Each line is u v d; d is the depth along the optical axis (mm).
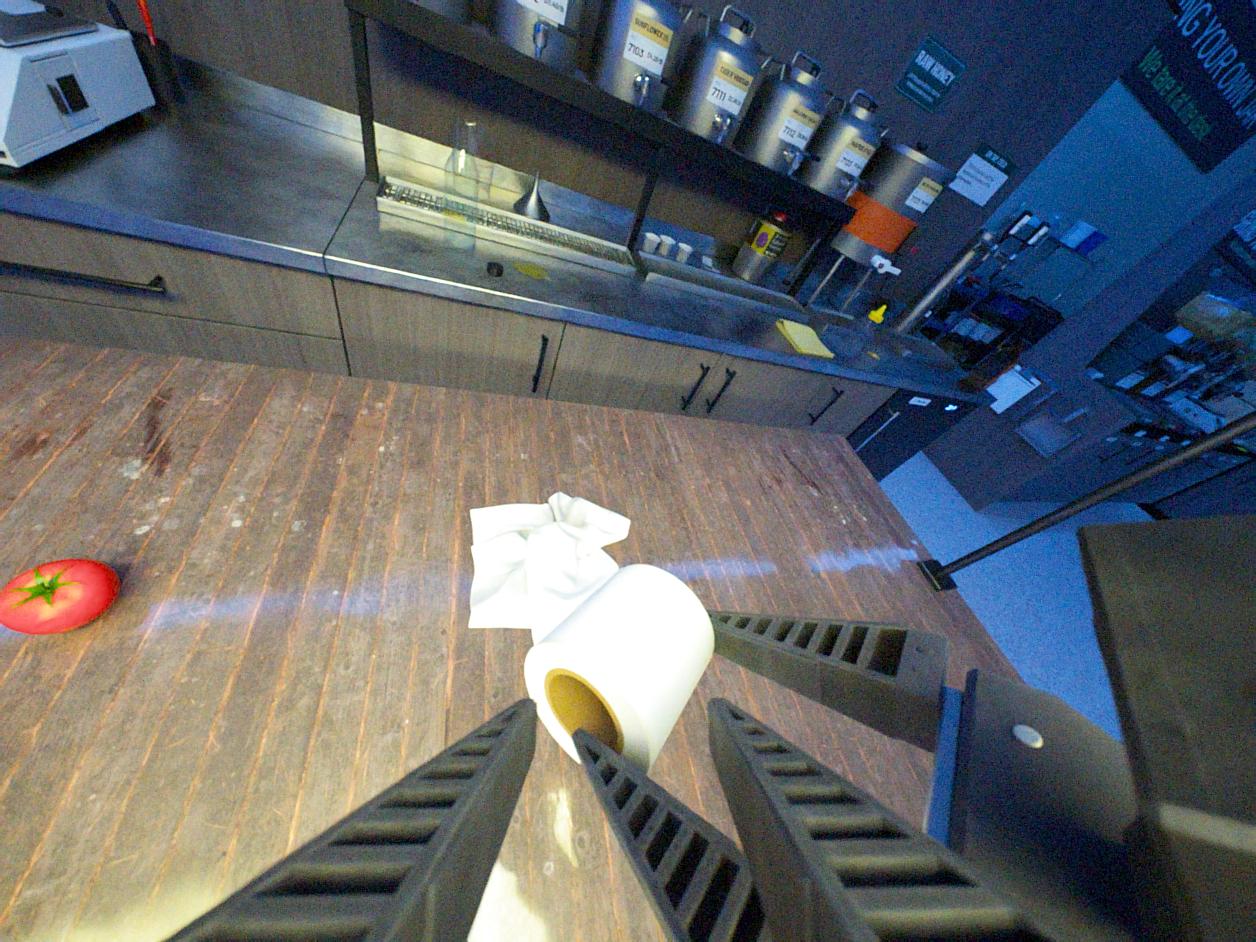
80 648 321
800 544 704
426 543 473
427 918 54
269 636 368
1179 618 60
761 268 1461
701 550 615
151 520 393
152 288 674
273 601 386
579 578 510
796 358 1193
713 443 808
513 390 1073
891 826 66
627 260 1187
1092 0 1213
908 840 62
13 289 665
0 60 552
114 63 705
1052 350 2526
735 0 1038
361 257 744
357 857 59
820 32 1126
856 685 144
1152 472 537
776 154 1108
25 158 573
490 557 471
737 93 979
